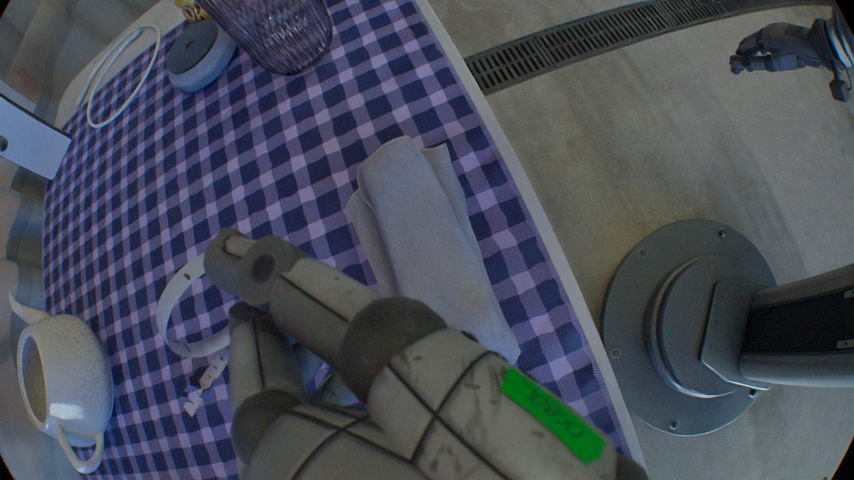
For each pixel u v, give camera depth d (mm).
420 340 64
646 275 854
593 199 967
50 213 363
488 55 1129
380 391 59
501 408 51
